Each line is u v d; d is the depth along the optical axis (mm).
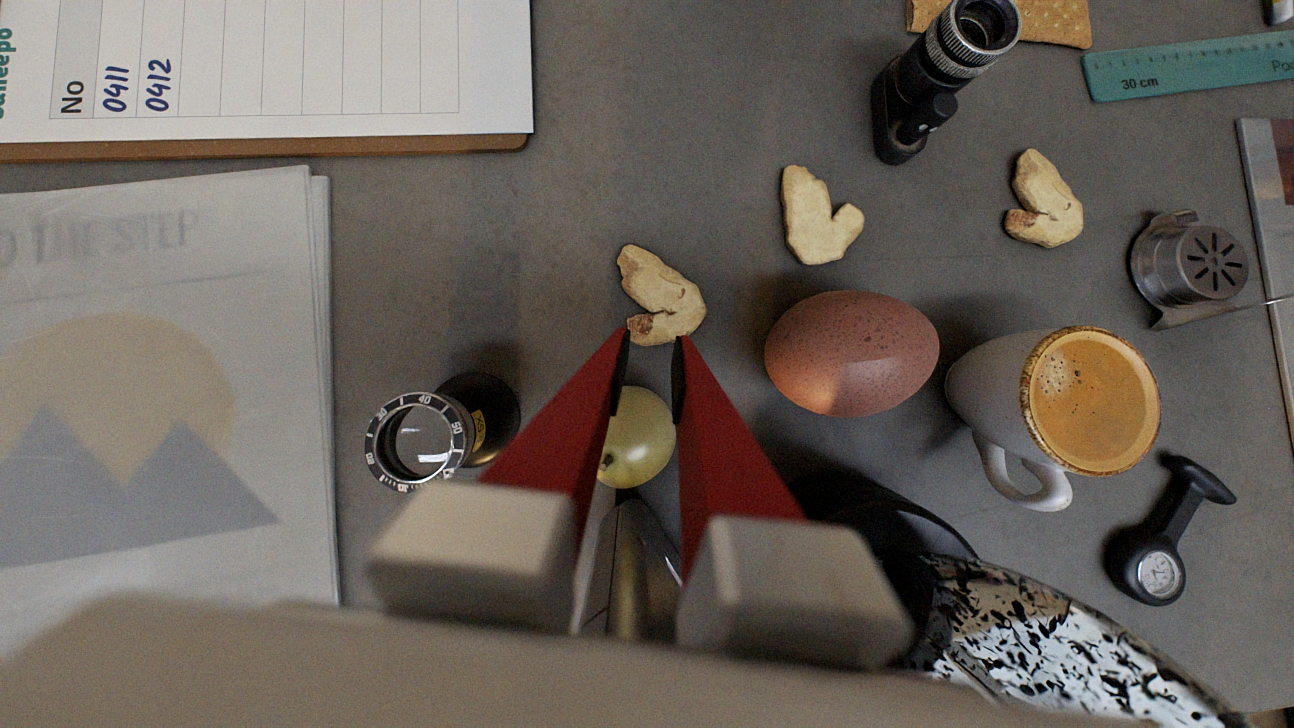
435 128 164
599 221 168
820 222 169
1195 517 172
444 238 163
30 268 149
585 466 53
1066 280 179
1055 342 128
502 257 164
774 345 132
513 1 171
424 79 165
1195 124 191
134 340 149
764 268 171
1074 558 167
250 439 148
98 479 143
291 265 155
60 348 147
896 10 187
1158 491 172
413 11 168
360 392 155
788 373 125
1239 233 187
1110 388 128
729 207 172
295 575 144
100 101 156
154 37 160
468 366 159
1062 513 168
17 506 141
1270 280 183
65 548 141
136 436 146
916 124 157
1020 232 174
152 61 159
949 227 178
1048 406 126
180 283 152
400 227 163
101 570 141
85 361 147
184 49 160
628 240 168
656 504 158
